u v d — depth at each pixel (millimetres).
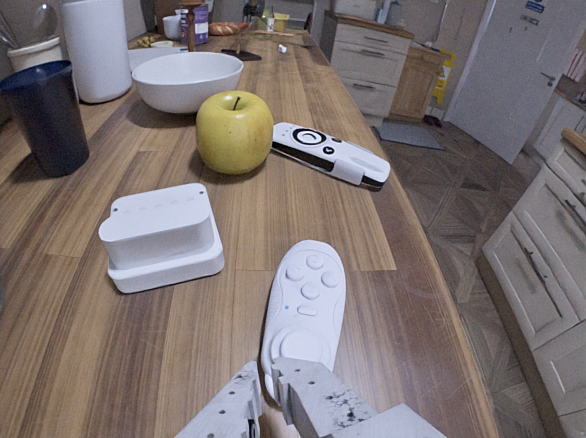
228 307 172
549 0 1540
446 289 202
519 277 1039
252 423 63
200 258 173
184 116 342
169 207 163
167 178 251
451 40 2312
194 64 384
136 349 140
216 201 238
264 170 278
